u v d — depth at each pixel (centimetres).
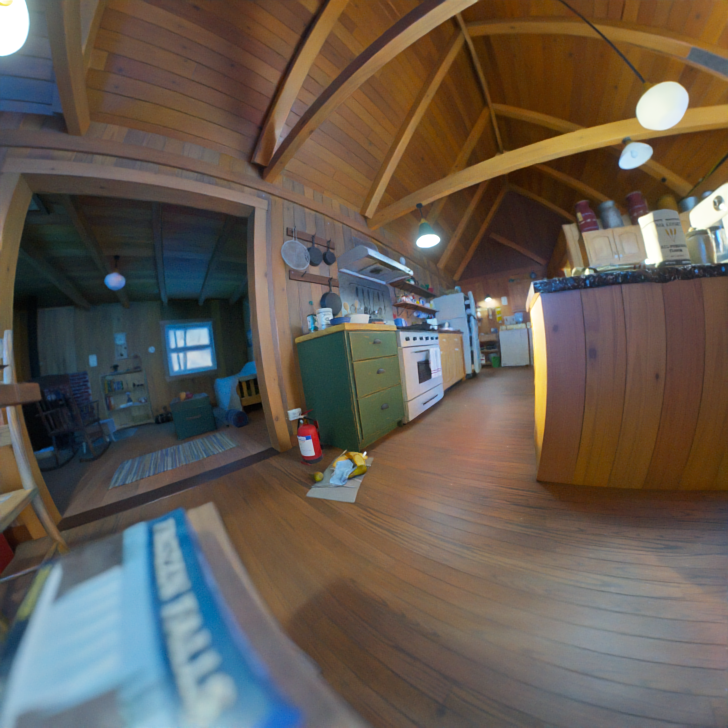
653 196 96.4
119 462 119.0
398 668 20.9
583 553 32.9
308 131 92.1
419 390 192.6
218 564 17.3
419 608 35.4
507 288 462.5
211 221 165.7
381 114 139.9
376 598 40.3
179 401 190.3
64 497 54.2
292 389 164.4
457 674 17.3
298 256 160.0
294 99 88.8
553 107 106.9
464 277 534.9
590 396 56.4
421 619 32.2
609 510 41.0
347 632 30.6
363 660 23.4
